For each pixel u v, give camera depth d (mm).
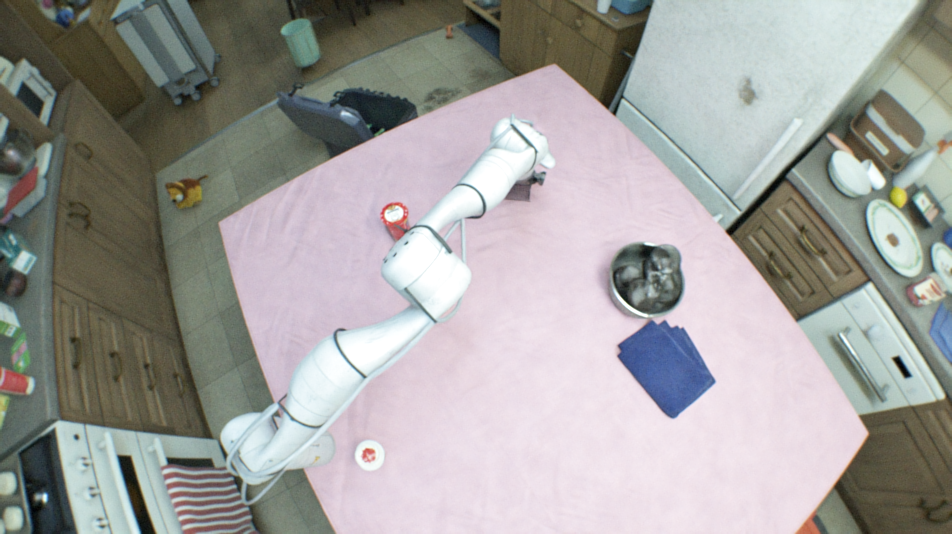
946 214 821
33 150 950
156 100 2495
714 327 913
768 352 875
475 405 854
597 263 997
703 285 963
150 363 1175
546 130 1197
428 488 775
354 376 508
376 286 981
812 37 620
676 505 734
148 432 1003
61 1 1793
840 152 867
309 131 1718
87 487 614
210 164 2127
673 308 858
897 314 740
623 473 776
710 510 721
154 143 2263
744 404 823
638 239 1026
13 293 739
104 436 741
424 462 800
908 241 784
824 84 656
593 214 1061
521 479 781
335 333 525
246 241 1048
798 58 681
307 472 785
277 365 893
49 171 997
